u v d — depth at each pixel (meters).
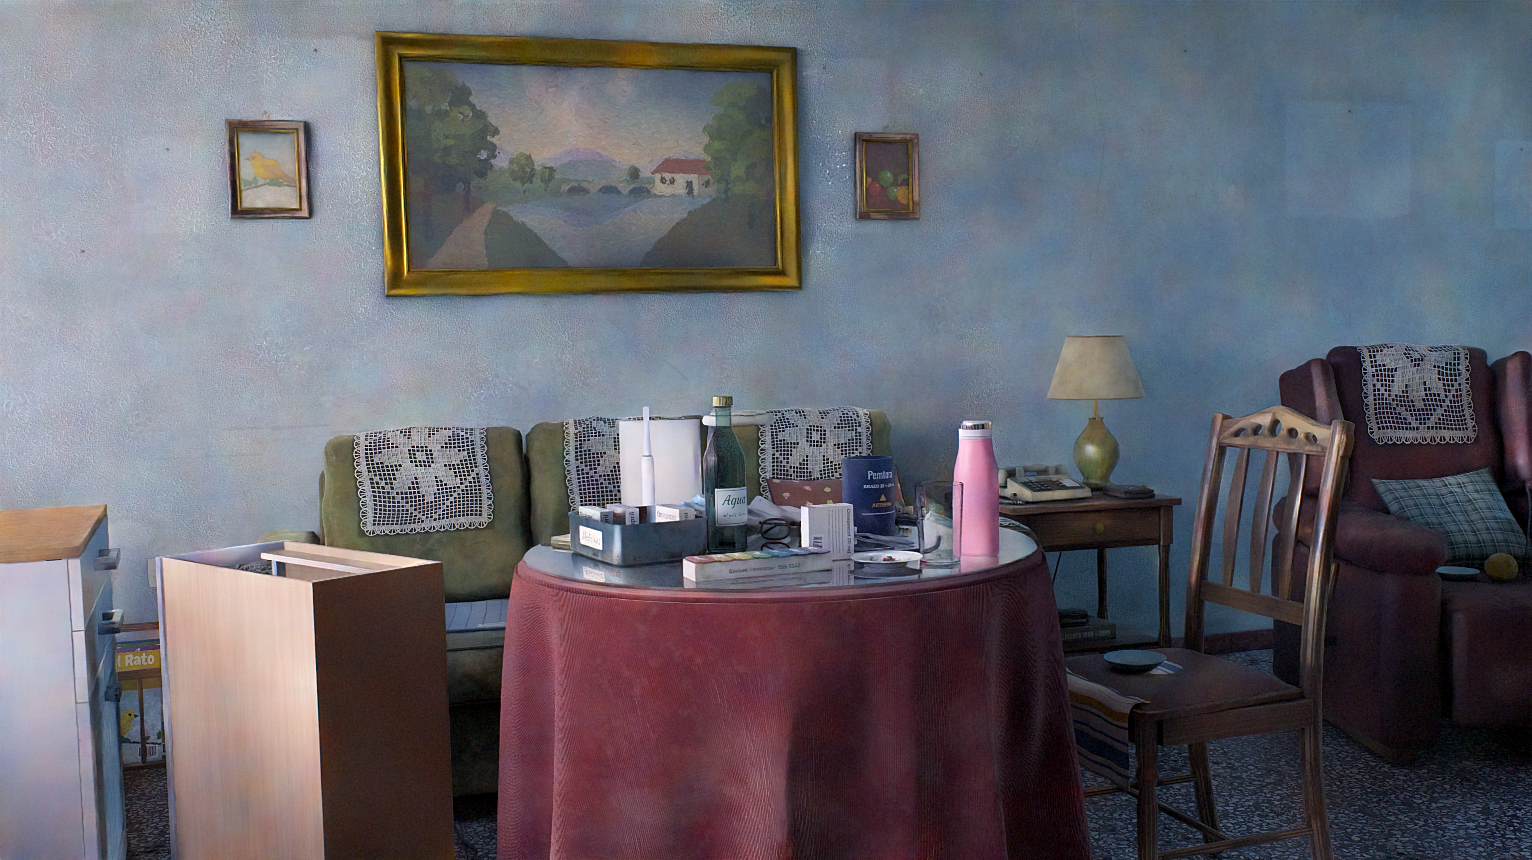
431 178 3.975
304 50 3.872
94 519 2.799
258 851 2.347
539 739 2.269
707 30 4.191
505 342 4.068
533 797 2.283
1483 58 4.996
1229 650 4.807
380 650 2.280
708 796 2.057
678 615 2.016
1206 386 4.741
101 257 3.753
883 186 4.370
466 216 4.008
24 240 3.698
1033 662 2.223
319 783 2.205
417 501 3.656
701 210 4.203
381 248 3.956
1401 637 3.433
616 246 4.135
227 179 3.832
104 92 3.735
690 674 2.029
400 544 3.631
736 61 4.198
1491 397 4.113
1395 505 3.957
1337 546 3.705
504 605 3.611
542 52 4.033
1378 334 4.928
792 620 1.986
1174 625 4.753
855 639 2.009
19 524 2.748
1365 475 4.059
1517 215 5.073
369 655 2.264
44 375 3.728
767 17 4.241
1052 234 4.549
